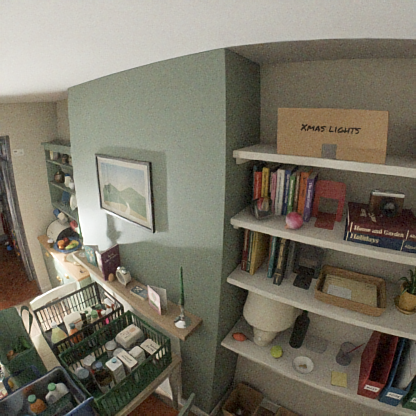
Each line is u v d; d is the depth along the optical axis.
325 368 0.815
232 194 0.933
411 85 0.663
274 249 0.930
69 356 1.094
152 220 1.154
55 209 2.564
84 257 1.607
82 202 1.682
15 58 0.715
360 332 0.864
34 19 0.446
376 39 0.543
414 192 0.704
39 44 0.620
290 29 0.575
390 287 0.751
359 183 0.849
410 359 0.578
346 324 0.912
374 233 0.615
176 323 1.029
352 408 0.863
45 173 2.566
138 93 1.104
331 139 0.670
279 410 1.156
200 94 0.884
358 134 0.614
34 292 2.586
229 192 0.910
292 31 0.588
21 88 1.373
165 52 0.854
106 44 0.709
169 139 1.019
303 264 1.030
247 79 0.950
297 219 0.777
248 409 1.272
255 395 1.247
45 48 0.667
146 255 1.265
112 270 1.406
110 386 0.913
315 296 0.789
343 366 0.799
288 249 0.915
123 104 1.188
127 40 0.687
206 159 0.912
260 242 1.001
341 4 0.389
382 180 0.786
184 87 0.926
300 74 0.943
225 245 0.939
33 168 2.445
